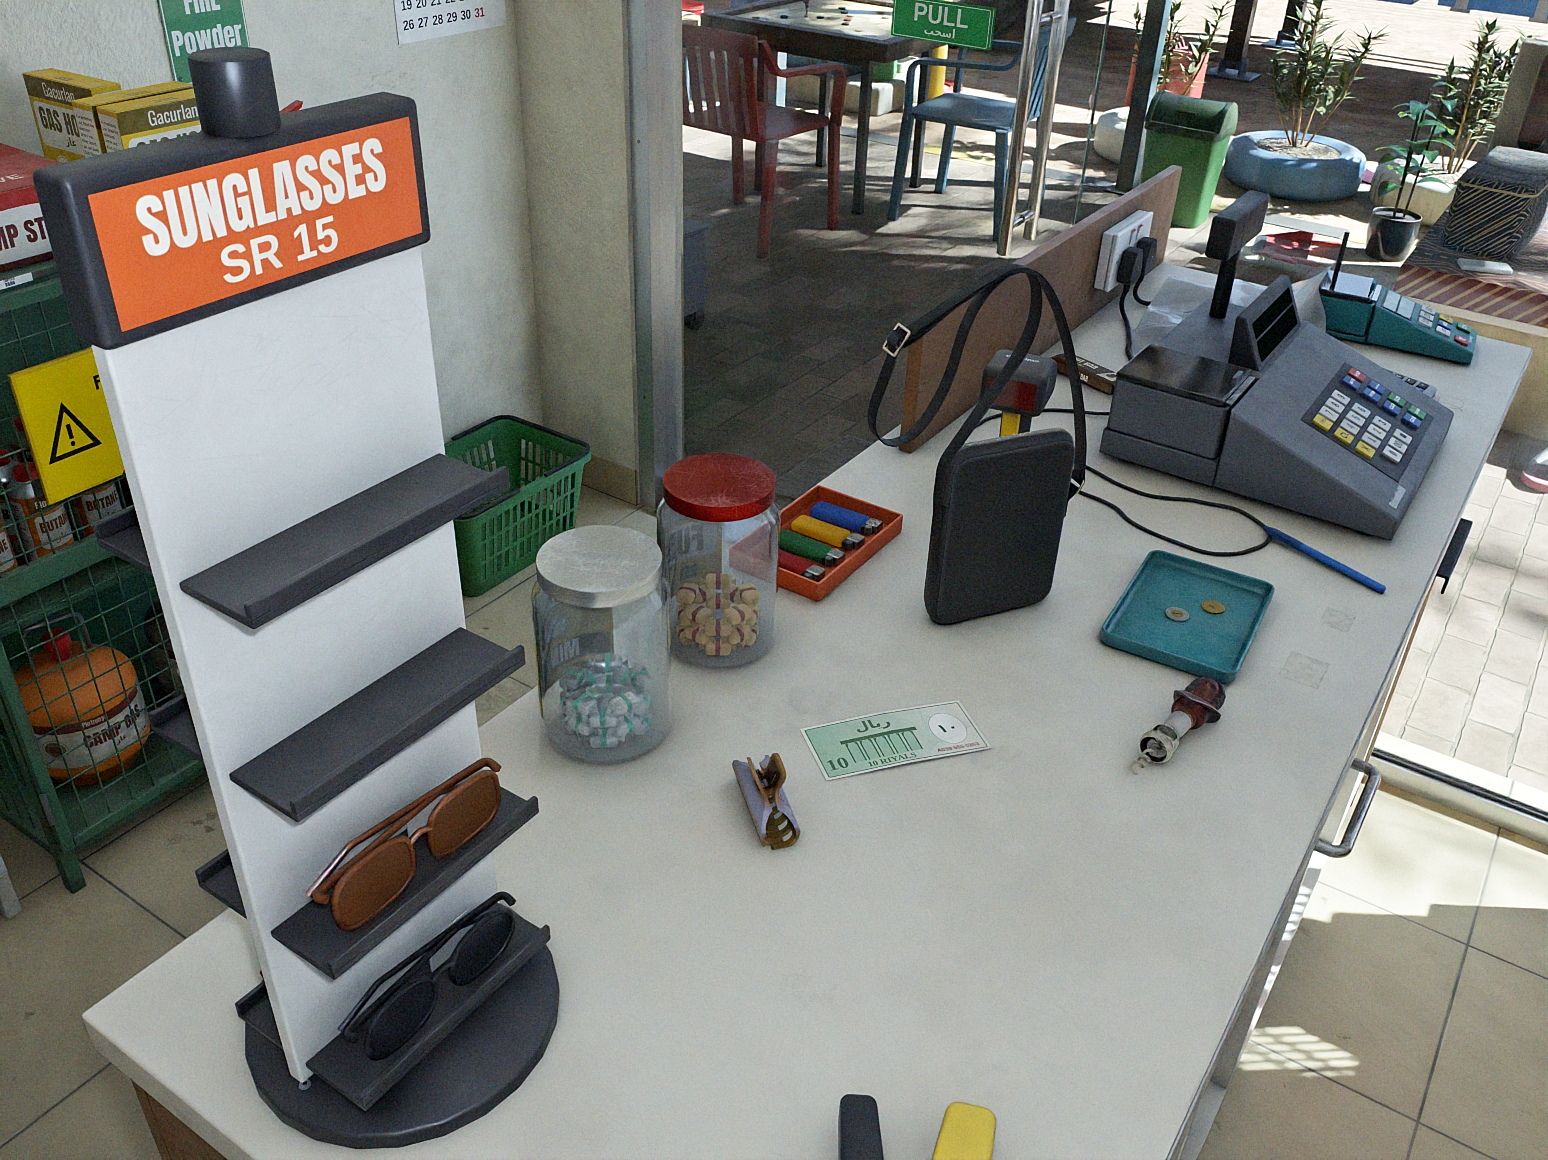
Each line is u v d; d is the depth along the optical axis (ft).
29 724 6.321
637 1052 2.740
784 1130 2.599
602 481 10.768
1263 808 3.453
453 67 8.818
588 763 3.500
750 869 3.196
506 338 10.147
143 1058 2.677
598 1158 2.532
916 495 4.816
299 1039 2.499
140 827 7.381
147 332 1.725
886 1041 2.788
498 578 9.563
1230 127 17.008
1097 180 19.284
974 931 3.057
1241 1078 6.262
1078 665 3.962
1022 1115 2.648
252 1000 2.639
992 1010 2.867
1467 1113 6.140
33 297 5.654
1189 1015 2.875
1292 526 4.732
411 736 2.223
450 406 9.875
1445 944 7.024
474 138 9.188
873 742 3.607
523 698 3.723
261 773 2.129
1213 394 5.115
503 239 9.761
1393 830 7.765
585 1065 2.708
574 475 10.033
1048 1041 2.803
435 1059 2.642
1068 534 4.620
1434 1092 6.232
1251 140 19.396
